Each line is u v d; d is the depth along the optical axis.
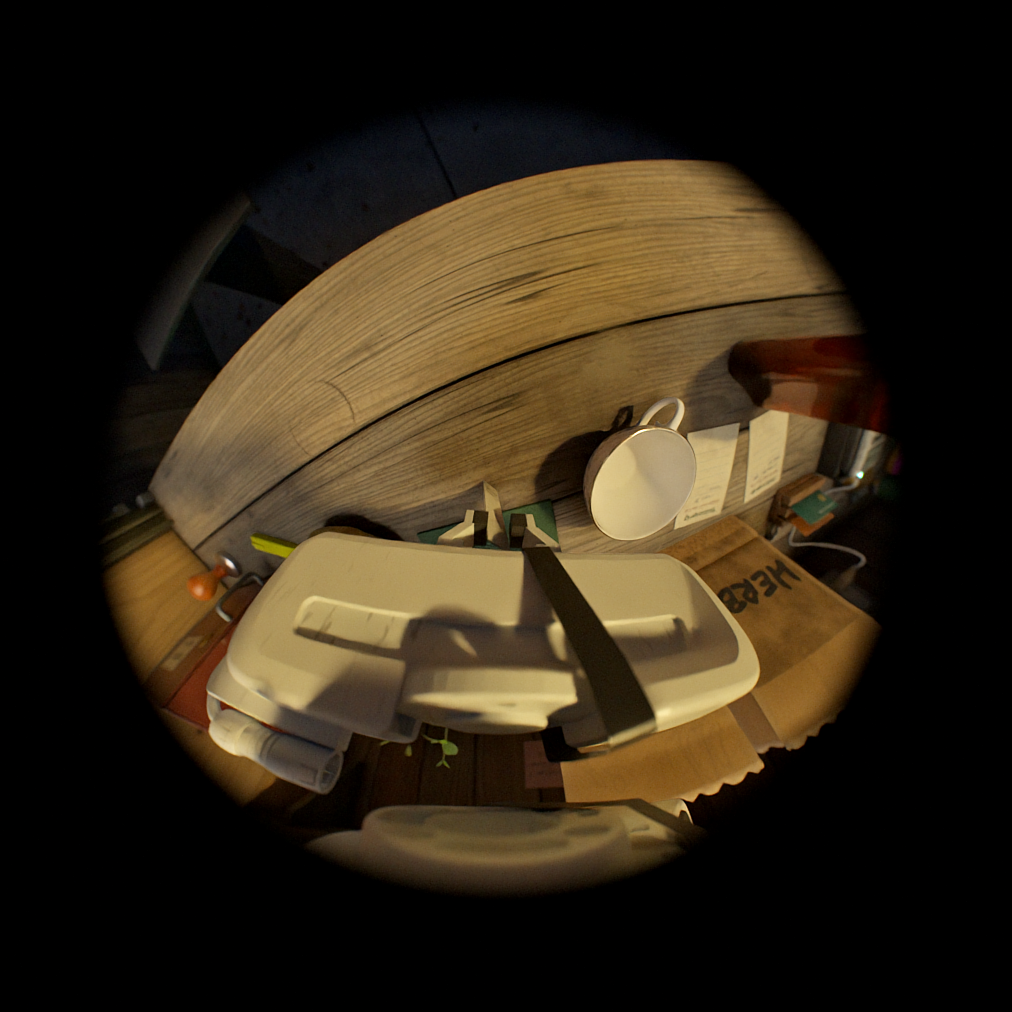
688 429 0.191
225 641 0.159
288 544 0.235
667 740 0.107
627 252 0.120
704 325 0.144
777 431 0.188
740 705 0.126
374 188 0.492
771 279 0.112
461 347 0.157
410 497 0.216
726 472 0.213
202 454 0.175
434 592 0.075
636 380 0.171
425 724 0.380
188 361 0.584
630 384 0.172
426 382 0.168
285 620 0.054
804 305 0.118
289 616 0.055
